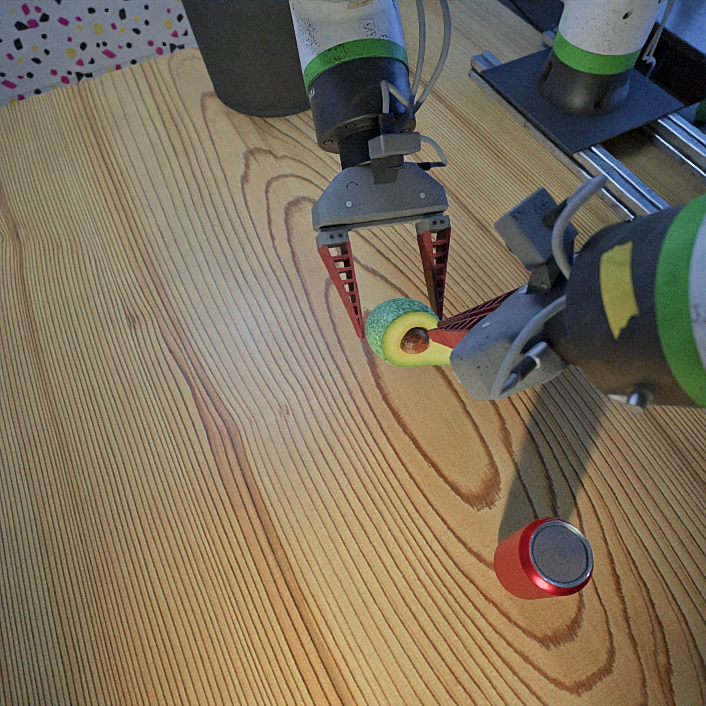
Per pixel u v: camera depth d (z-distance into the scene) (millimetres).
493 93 899
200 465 583
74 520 554
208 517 554
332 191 455
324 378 636
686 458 577
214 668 483
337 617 503
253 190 804
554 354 294
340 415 611
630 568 521
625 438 590
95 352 660
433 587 515
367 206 463
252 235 756
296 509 556
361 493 564
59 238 760
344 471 577
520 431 597
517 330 289
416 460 582
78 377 642
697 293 187
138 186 813
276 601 511
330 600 511
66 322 684
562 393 620
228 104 902
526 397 618
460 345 316
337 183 456
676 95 2235
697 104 1607
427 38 1011
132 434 603
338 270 467
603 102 800
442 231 509
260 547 537
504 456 582
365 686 474
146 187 811
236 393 627
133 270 727
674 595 507
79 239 759
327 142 479
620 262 224
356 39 426
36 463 587
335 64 434
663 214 224
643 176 806
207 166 833
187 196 800
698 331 189
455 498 560
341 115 439
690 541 532
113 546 540
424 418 607
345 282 471
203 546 539
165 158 845
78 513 558
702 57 1259
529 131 859
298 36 458
